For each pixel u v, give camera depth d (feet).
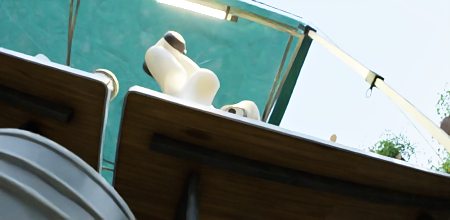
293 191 2.556
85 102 2.134
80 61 7.976
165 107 2.178
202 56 7.471
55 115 2.028
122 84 8.735
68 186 0.847
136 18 6.597
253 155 2.377
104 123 2.225
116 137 9.928
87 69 8.237
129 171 2.413
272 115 7.083
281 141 2.332
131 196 2.532
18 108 2.127
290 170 2.411
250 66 7.111
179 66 3.584
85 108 2.156
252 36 6.785
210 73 3.312
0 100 2.084
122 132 2.254
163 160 2.372
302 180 2.343
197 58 7.543
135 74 8.243
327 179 2.457
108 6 6.361
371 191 2.487
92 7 6.380
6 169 0.745
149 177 2.443
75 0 6.220
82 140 2.275
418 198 2.624
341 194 2.436
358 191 2.436
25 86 2.048
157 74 3.557
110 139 10.113
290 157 2.400
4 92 1.937
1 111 2.130
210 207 2.601
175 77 3.515
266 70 6.989
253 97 7.282
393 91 2.672
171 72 3.487
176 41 3.948
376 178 2.554
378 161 2.469
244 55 7.110
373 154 2.469
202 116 2.218
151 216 2.640
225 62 7.362
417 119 2.228
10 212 0.636
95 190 0.958
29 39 7.472
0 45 6.902
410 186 2.641
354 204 2.678
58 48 7.620
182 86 3.399
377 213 2.766
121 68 8.033
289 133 2.294
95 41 7.221
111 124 9.927
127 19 6.626
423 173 2.580
